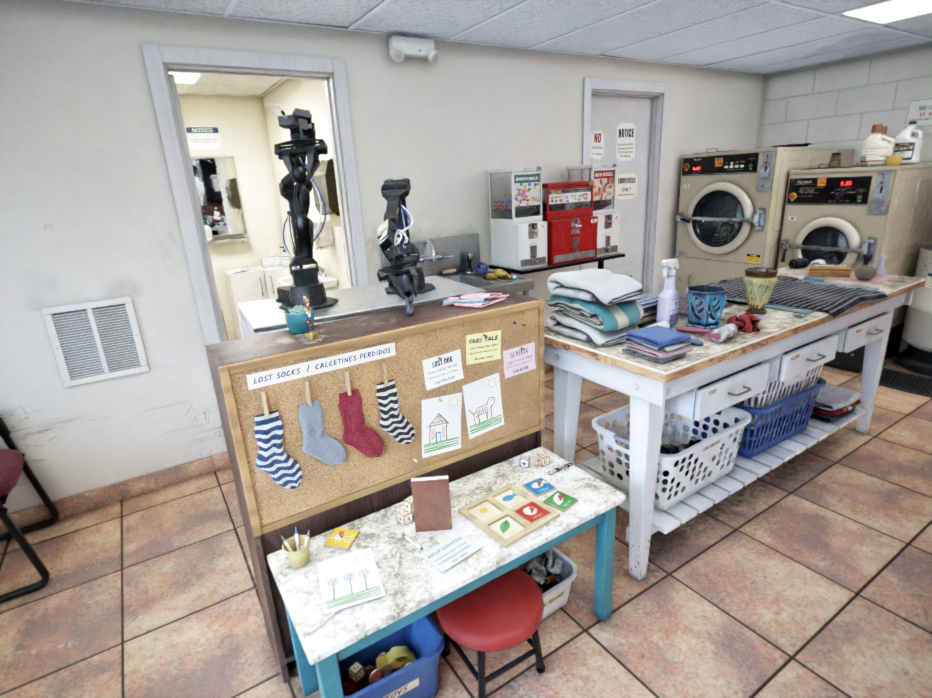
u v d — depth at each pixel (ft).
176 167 8.033
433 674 4.955
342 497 5.113
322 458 4.862
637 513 6.176
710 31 10.323
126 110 7.584
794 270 9.788
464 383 5.629
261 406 4.486
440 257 10.520
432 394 5.434
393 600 4.183
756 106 15.748
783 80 15.263
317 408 4.736
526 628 4.805
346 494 5.149
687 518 6.504
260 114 14.805
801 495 7.872
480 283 10.240
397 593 4.253
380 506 5.505
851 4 9.119
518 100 11.152
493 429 6.016
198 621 6.156
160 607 6.398
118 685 5.400
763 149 12.418
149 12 7.469
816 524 7.223
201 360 8.922
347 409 4.897
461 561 4.571
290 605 4.190
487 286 9.540
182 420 8.979
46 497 8.017
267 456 4.556
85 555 7.415
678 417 10.564
